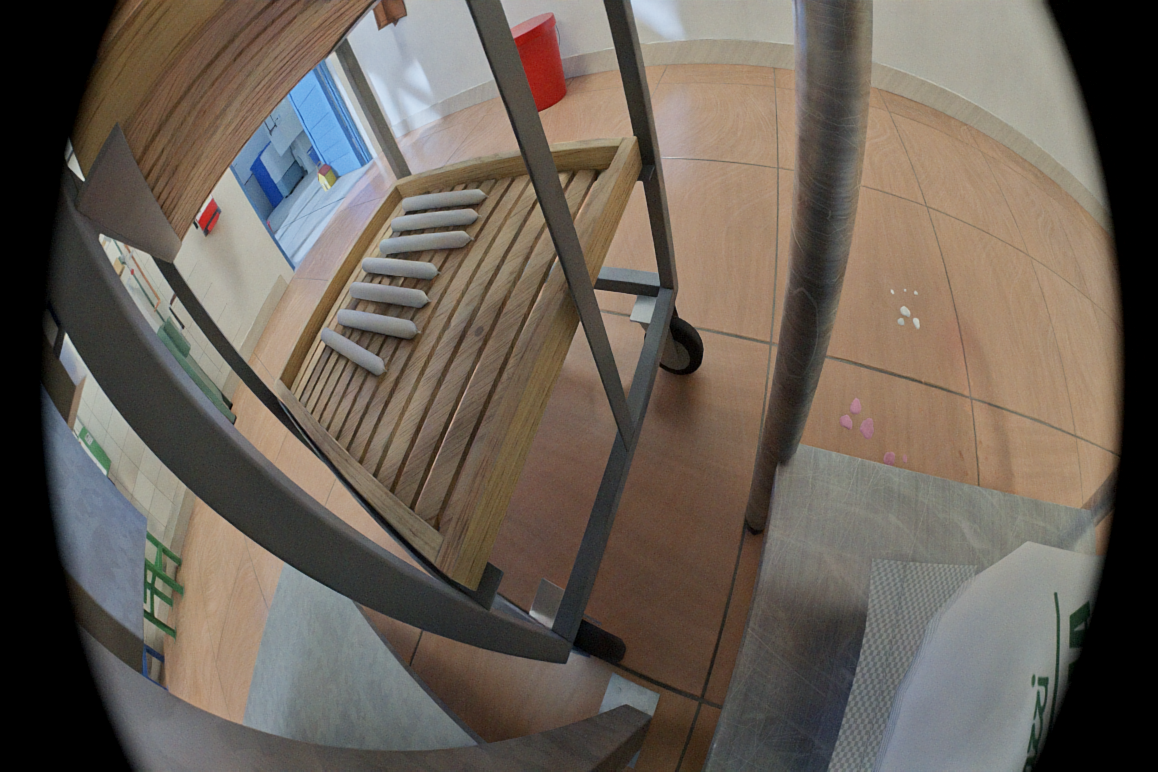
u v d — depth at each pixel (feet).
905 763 0.268
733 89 3.386
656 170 1.283
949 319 1.453
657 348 1.536
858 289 1.821
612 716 0.984
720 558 1.486
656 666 1.354
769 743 0.624
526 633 0.855
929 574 0.471
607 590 1.586
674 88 3.725
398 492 0.903
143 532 0.386
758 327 1.962
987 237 1.493
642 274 1.761
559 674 1.454
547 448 2.049
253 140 13.760
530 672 1.491
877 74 2.680
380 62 5.728
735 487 1.611
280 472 0.346
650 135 1.193
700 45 3.761
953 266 1.570
